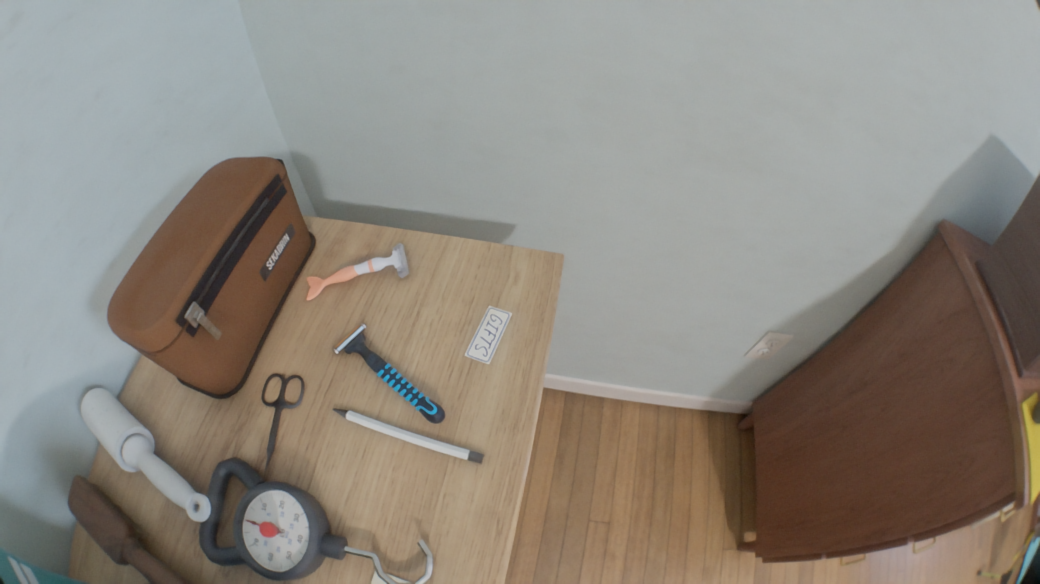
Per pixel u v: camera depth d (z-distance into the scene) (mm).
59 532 150
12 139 120
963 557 466
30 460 142
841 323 629
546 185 548
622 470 949
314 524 226
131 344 225
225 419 295
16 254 151
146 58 263
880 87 289
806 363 739
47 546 118
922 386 374
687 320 730
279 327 363
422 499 270
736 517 837
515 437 304
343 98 485
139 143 294
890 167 358
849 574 648
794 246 519
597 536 839
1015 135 192
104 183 258
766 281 595
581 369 988
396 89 464
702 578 742
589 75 404
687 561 777
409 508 264
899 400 421
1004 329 222
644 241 592
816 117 356
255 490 234
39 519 125
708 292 652
